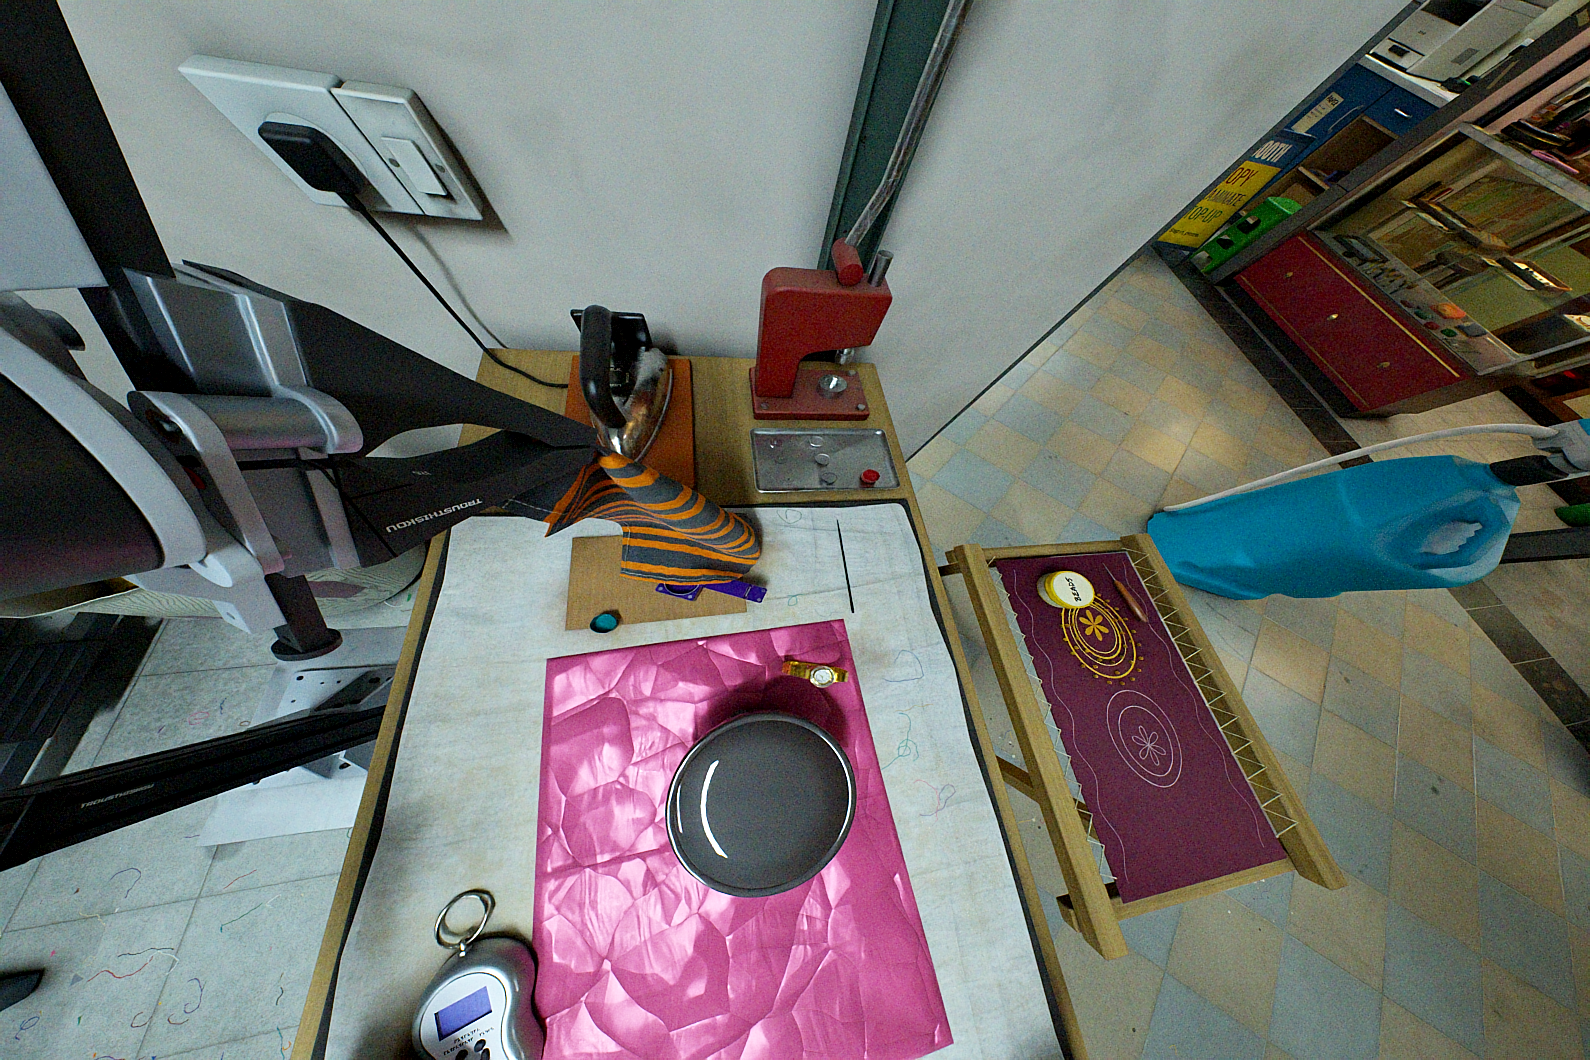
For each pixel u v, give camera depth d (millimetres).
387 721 309
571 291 435
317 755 444
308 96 248
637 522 350
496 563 359
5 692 739
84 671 784
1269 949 982
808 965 274
